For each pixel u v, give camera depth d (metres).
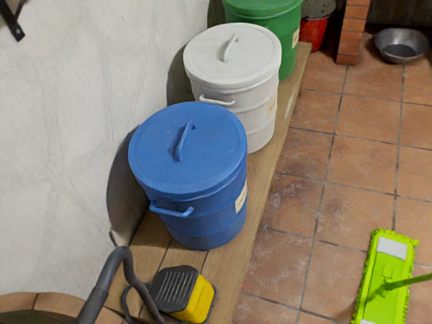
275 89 1.327
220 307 1.156
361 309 1.334
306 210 1.627
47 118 0.847
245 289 1.450
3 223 0.780
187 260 1.264
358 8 1.879
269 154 1.497
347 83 2.076
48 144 0.865
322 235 1.548
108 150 1.103
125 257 0.436
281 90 1.714
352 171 1.721
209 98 1.275
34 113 0.806
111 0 0.977
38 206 0.867
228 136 1.044
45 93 0.827
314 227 1.574
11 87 0.737
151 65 1.244
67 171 0.947
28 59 0.765
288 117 1.607
